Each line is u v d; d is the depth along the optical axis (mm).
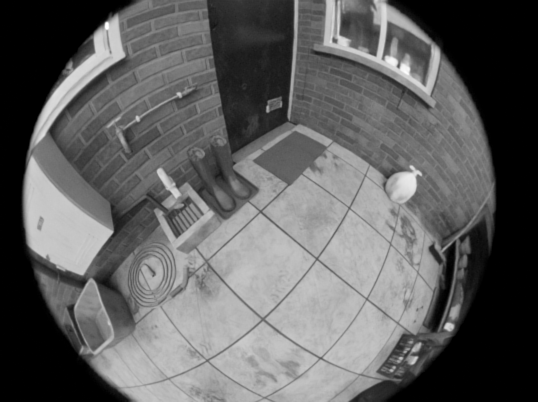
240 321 593
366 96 756
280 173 1086
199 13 189
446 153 391
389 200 945
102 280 558
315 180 1056
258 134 1289
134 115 388
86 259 289
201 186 1017
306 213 916
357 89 770
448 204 515
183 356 429
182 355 433
